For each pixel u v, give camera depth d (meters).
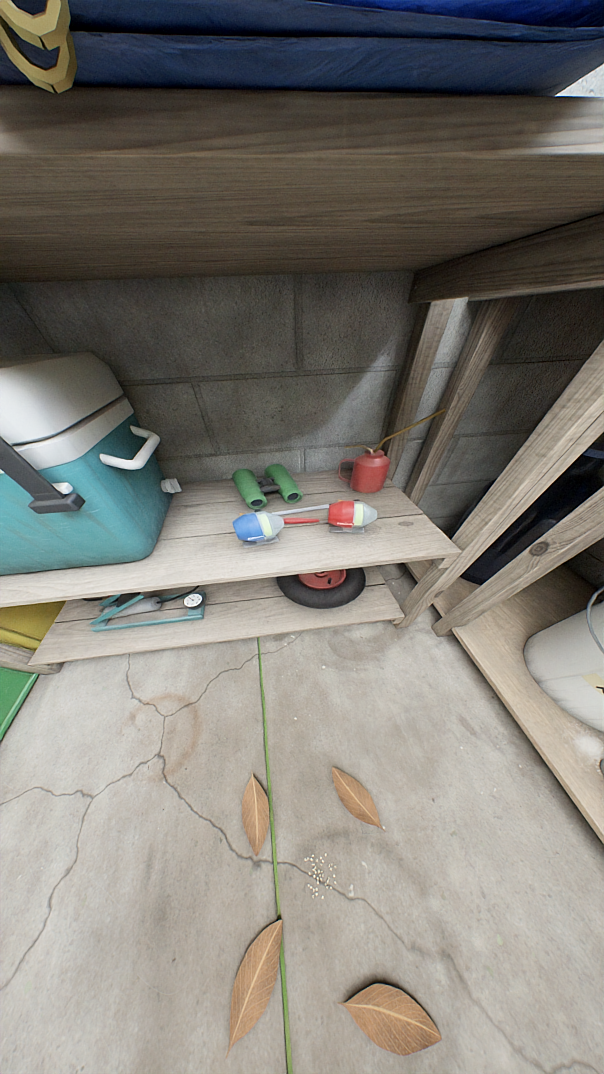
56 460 0.274
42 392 0.255
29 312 0.395
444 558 0.460
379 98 0.109
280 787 0.528
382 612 0.716
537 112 0.116
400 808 0.500
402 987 0.366
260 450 0.637
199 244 0.234
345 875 0.442
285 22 0.085
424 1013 0.349
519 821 0.482
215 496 0.615
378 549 0.454
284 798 0.516
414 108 0.111
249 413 0.558
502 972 0.372
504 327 0.447
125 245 0.228
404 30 0.089
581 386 0.247
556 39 0.094
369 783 0.529
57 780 0.548
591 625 0.429
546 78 0.109
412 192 0.155
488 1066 0.326
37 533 0.349
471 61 0.099
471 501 0.900
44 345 0.426
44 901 0.432
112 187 0.136
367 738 0.585
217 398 0.526
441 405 0.579
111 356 0.449
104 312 0.403
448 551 0.444
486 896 0.421
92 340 0.429
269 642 0.770
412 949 0.388
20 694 0.662
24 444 0.256
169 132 0.109
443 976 0.371
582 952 0.381
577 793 0.443
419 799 0.509
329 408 0.571
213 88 0.104
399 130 0.115
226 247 0.246
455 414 0.570
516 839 0.466
